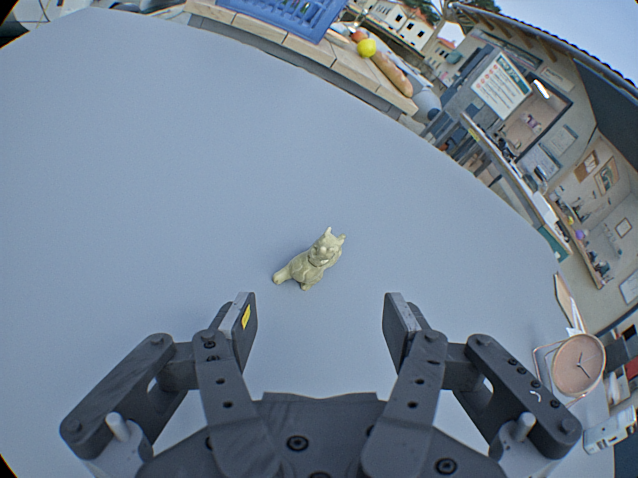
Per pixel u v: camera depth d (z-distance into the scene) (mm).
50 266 120
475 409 79
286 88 457
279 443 53
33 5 968
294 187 297
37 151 144
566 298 740
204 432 54
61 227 137
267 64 496
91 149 182
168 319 154
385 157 484
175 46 368
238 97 355
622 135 1536
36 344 91
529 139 5663
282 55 649
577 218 3285
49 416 74
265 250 228
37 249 118
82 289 129
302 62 669
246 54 482
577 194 3198
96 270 141
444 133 2077
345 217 312
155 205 194
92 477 69
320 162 355
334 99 545
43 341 95
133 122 227
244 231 228
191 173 233
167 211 198
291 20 580
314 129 406
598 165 2748
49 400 80
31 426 61
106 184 177
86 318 122
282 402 67
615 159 2626
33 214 125
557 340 492
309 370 185
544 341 439
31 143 142
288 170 310
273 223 251
